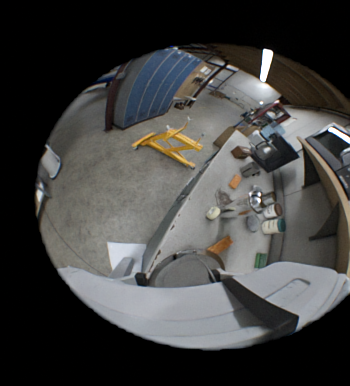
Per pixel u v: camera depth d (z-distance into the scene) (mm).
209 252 127
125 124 1066
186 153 1706
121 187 984
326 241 294
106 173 899
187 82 1316
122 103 641
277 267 66
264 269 69
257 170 637
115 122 970
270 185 857
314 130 690
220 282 59
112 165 968
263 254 464
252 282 51
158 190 1240
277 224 499
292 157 679
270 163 823
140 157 1233
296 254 401
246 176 670
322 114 545
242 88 7336
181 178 1481
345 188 133
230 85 7269
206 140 2163
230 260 391
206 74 1230
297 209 585
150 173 1251
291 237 504
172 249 301
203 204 430
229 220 469
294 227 529
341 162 155
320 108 566
